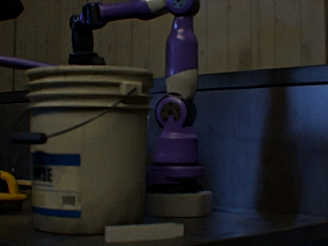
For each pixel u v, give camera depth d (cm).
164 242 100.0
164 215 130.8
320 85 135.6
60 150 106.4
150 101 173.2
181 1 135.1
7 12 130.3
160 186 134.6
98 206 106.3
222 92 155.2
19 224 117.3
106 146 106.6
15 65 126.7
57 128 106.6
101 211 106.5
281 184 142.4
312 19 137.1
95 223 106.2
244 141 150.2
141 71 110.0
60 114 106.4
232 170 152.6
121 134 108.0
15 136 108.8
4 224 116.7
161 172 132.2
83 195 105.9
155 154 135.8
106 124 106.6
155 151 135.9
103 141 106.5
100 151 106.3
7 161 225.4
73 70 105.2
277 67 143.7
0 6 130.2
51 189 107.2
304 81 138.3
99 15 142.0
